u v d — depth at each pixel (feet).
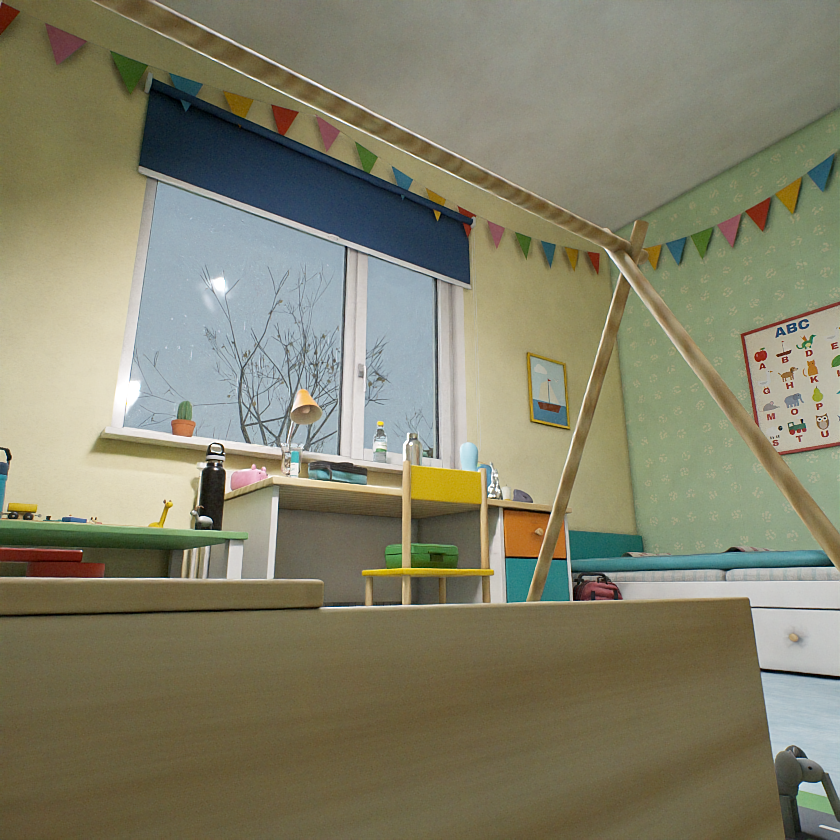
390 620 0.772
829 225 10.489
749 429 2.550
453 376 11.091
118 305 7.596
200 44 2.040
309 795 0.657
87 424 7.081
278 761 0.644
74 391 7.082
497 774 0.828
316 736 0.677
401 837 0.716
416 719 0.765
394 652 0.766
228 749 0.615
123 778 0.552
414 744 0.755
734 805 1.185
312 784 0.662
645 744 1.049
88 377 7.204
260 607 0.670
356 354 9.846
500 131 11.226
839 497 9.705
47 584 0.548
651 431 12.727
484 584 5.735
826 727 4.538
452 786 0.777
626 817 0.976
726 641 1.304
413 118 10.913
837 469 9.792
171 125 8.531
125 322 7.598
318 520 7.898
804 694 5.915
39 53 7.746
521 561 7.445
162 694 0.587
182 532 5.255
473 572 5.663
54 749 0.525
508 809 0.827
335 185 10.012
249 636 0.653
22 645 0.526
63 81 7.842
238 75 9.453
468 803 0.787
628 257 3.248
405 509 5.545
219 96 9.163
